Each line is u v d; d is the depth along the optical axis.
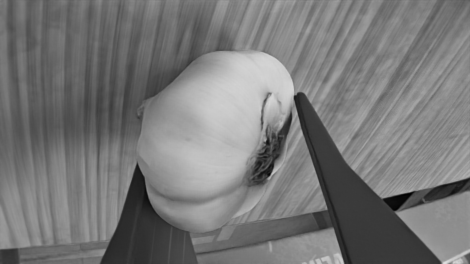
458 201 0.394
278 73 0.095
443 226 0.360
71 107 0.104
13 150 0.107
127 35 0.094
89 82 0.100
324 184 0.085
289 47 0.116
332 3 0.108
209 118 0.080
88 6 0.083
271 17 0.105
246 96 0.084
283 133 0.106
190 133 0.080
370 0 0.111
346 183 0.082
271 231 2.274
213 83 0.082
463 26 0.135
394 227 0.071
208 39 0.104
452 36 0.137
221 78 0.083
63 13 0.082
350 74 0.135
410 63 0.142
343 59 0.128
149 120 0.090
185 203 0.088
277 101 0.094
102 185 0.135
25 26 0.080
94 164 0.125
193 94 0.081
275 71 0.095
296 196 0.192
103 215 0.149
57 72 0.094
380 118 0.164
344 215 0.077
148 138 0.085
